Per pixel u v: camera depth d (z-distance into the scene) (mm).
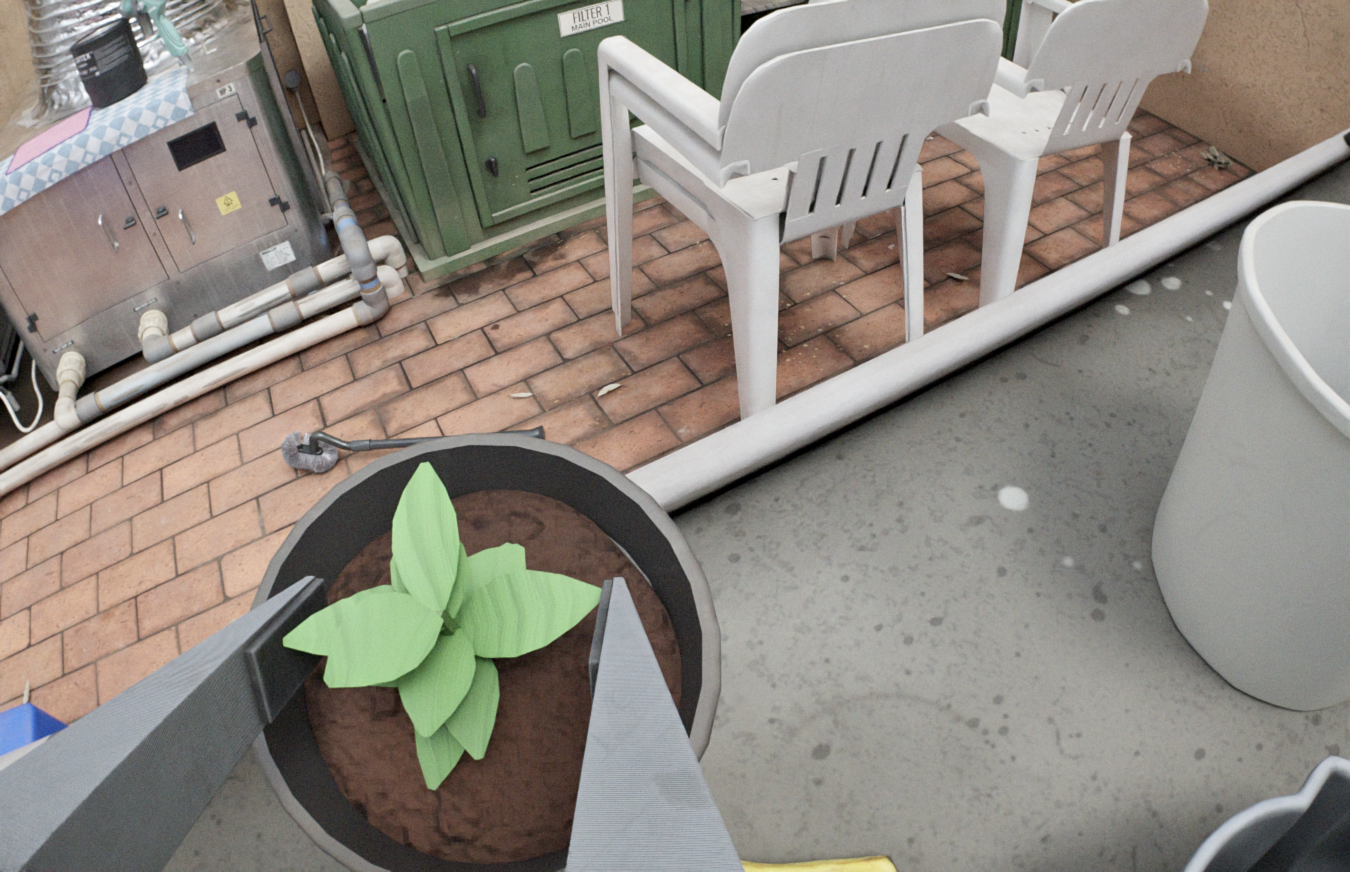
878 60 988
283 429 1686
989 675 329
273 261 2010
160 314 1911
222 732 109
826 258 1937
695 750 149
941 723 317
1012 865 269
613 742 95
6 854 58
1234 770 275
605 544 184
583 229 2134
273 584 163
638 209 2180
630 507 177
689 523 406
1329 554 227
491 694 142
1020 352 472
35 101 2027
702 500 469
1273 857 215
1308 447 223
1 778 71
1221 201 462
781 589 373
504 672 165
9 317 1672
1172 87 2324
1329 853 211
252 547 1453
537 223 2112
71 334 1793
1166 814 270
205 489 1577
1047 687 321
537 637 144
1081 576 358
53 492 1615
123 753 84
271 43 2690
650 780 87
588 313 1864
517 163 1973
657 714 102
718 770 314
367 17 1542
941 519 391
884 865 262
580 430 1597
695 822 80
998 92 1632
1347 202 582
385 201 2313
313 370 1822
